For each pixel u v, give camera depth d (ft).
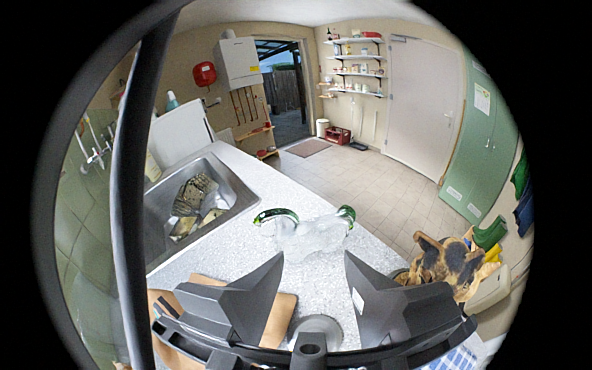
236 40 2.828
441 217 3.746
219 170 1.551
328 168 6.526
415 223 3.900
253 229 0.934
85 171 0.705
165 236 1.923
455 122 2.485
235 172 1.459
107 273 0.780
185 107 1.855
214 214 1.629
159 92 3.269
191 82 3.815
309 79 6.732
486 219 2.127
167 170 2.093
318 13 2.147
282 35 3.958
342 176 6.001
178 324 0.191
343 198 5.150
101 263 0.748
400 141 5.590
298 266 0.733
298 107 18.057
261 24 3.012
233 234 0.932
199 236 0.949
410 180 5.287
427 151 4.569
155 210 1.914
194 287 0.177
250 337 0.223
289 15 2.474
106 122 1.203
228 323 0.174
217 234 0.953
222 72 3.877
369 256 0.693
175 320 0.196
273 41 5.266
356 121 7.054
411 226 3.870
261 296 0.270
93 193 0.884
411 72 2.714
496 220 1.210
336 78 5.959
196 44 2.627
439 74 1.648
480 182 2.138
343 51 4.265
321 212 0.939
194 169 2.051
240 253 0.833
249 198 1.128
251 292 0.236
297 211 0.976
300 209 0.983
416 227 3.799
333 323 0.511
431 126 3.693
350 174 6.028
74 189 0.516
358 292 0.264
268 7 1.690
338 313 0.550
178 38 1.933
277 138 10.094
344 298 0.588
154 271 0.801
